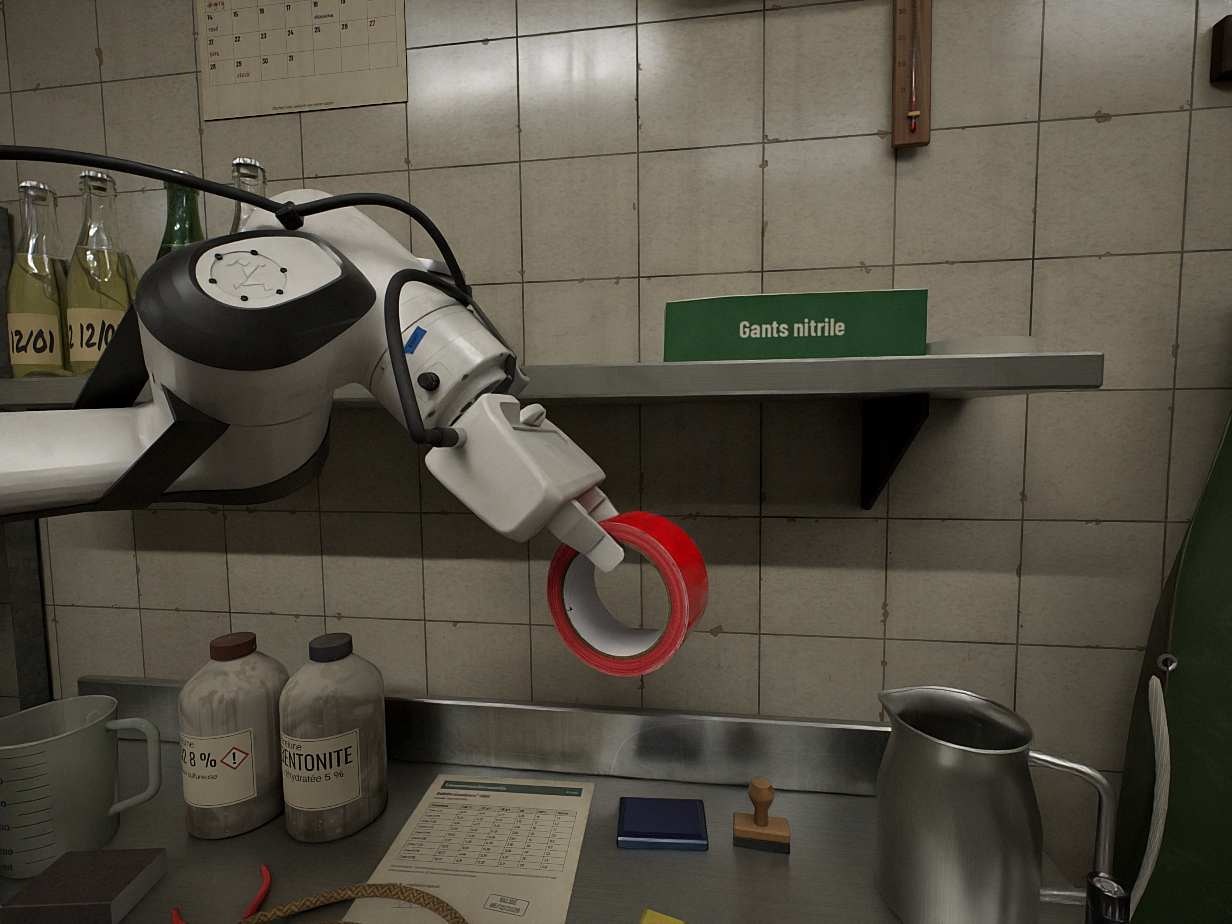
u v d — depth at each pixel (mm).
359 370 356
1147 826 496
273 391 301
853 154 664
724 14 673
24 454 302
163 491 345
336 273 317
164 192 791
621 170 703
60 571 862
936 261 660
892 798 526
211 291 277
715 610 727
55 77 802
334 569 797
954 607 686
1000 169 644
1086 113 628
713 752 712
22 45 805
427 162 736
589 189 710
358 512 786
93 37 789
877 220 666
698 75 682
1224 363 627
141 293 275
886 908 533
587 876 574
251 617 821
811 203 675
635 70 692
